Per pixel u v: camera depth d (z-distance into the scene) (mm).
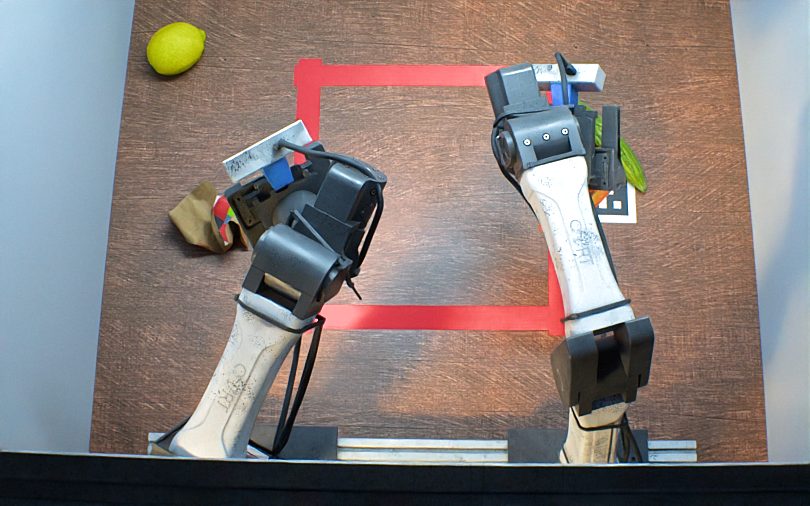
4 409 1196
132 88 1698
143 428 1537
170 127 1677
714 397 1549
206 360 1567
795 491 564
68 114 1418
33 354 1294
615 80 1701
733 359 1566
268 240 993
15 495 565
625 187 1646
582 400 1141
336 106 1687
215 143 1669
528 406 1547
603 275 1097
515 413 1544
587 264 1098
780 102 1497
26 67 1251
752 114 1628
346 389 1554
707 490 558
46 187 1337
